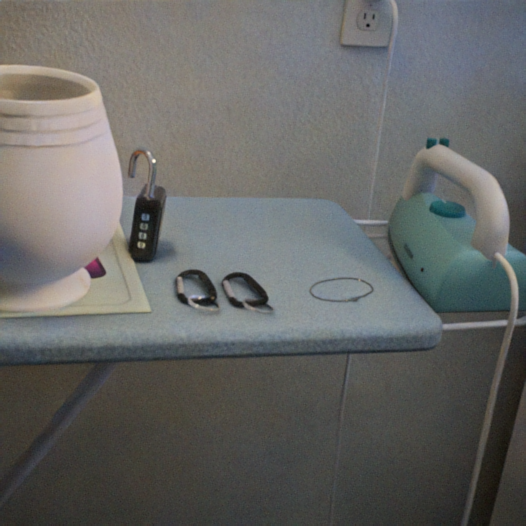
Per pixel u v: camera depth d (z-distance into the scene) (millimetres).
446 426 1597
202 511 1547
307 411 1512
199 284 936
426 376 1540
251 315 883
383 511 1645
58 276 834
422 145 1357
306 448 1544
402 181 1374
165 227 1071
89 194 796
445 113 1344
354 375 1504
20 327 817
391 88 1308
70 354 813
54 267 812
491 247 937
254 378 1460
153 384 1420
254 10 1215
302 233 1096
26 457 1096
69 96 874
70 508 1481
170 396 1436
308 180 1337
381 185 1369
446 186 1396
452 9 1280
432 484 1646
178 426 1464
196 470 1509
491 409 955
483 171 964
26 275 812
